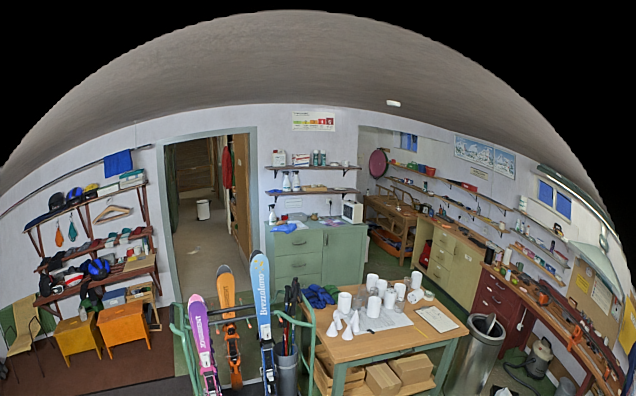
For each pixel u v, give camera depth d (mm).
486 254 2931
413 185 4533
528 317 2893
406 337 2129
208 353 1942
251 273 1789
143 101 1110
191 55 485
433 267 4125
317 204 3634
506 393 2673
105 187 2474
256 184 3275
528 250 2778
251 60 689
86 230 2826
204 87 1160
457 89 675
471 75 386
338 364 2062
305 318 2600
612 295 1578
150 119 2304
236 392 2607
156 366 3039
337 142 3160
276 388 2434
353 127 3059
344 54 583
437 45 231
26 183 2058
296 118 2851
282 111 2757
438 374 2536
